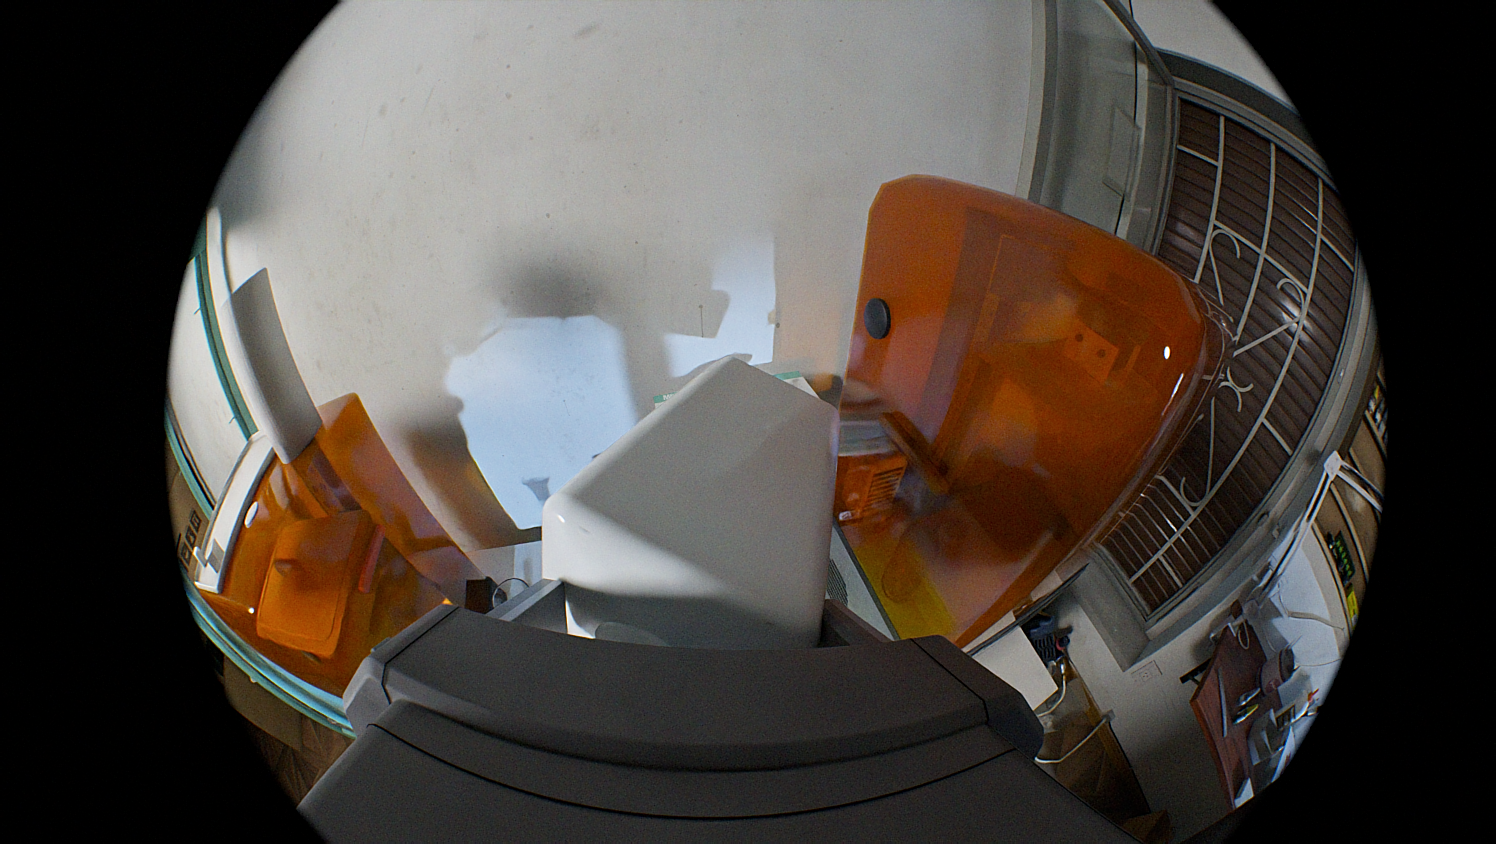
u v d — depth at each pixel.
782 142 0.407
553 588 0.093
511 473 0.582
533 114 0.278
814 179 0.453
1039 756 0.764
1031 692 0.443
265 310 0.088
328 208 0.181
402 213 0.267
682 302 0.514
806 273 0.546
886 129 0.424
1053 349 0.263
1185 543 0.707
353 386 0.351
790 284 0.550
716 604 0.094
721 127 0.373
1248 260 0.351
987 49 0.337
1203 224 0.470
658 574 0.094
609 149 0.347
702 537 0.108
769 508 0.133
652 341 0.535
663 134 0.357
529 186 0.336
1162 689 0.552
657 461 0.128
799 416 0.212
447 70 0.176
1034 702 0.428
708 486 0.129
